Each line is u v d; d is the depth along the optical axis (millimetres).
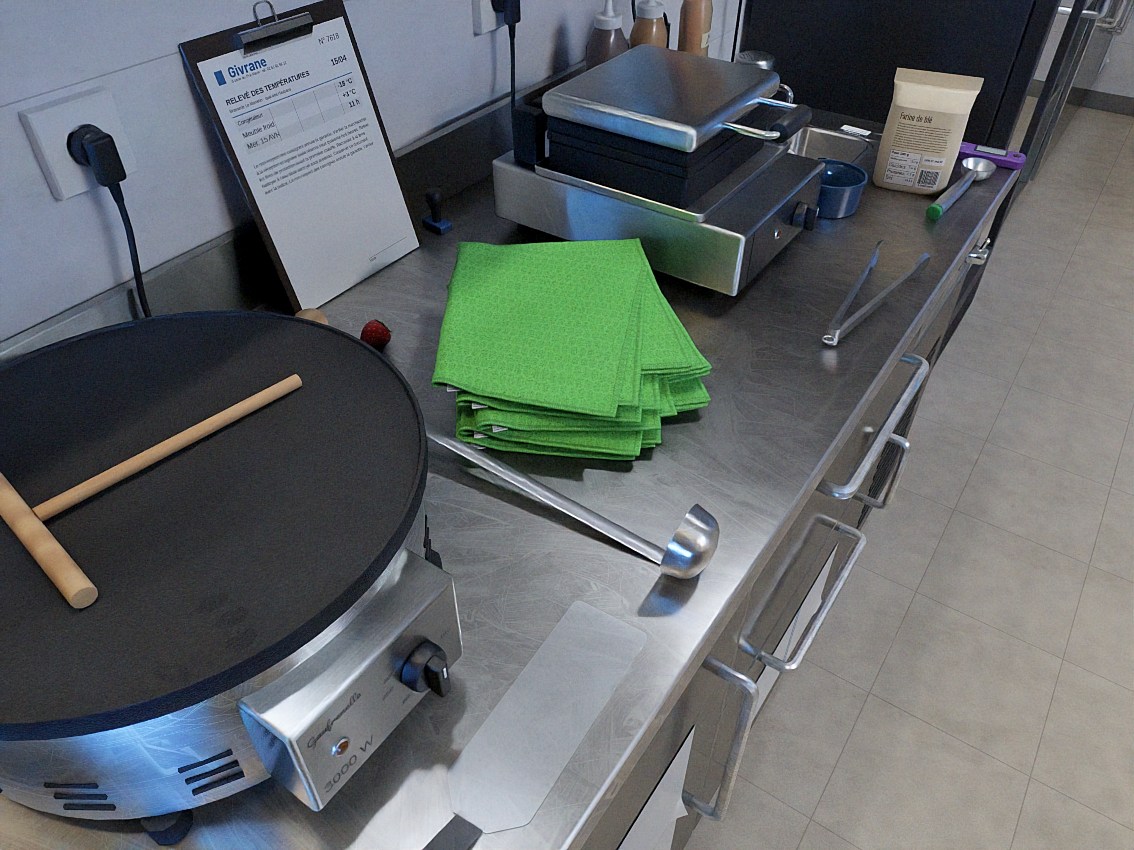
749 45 1980
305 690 508
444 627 592
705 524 693
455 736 619
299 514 563
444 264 1133
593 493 808
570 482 820
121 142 841
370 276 1109
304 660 524
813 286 1093
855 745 1567
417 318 1035
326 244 1045
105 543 544
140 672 472
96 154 795
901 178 1287
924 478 2102
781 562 997
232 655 481
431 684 571
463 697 643
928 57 1776
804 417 894
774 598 1061
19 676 470
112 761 497
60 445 615
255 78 937
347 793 587
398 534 554
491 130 1302
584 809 579
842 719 1606
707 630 691
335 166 1038
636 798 802
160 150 897
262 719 495
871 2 1781
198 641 488
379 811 578
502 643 680
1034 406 2317
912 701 1635
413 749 612
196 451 610
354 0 1031
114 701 458
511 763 603
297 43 971
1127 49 3802
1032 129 2218
